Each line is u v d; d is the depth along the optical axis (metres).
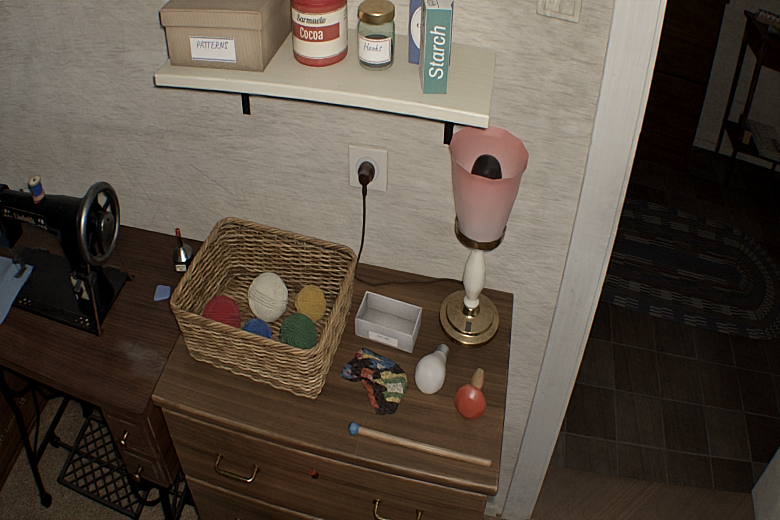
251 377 1.143
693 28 2.652
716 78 3.047
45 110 1.361
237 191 1.368
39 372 1.172
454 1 1.014
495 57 1.024
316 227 1.374
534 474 1.678
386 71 0.973
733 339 2.325
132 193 1.450
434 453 1.050
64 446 1.802
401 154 1.217
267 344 1.042
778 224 2.864
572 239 1.214
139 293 1.334
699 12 2.600
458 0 1.011
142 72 1.238
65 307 1.290
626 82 0.999
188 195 1.410
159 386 1.132
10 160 1.495
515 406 1.554
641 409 2.108
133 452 1.240
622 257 2.635
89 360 1.202
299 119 1.224
